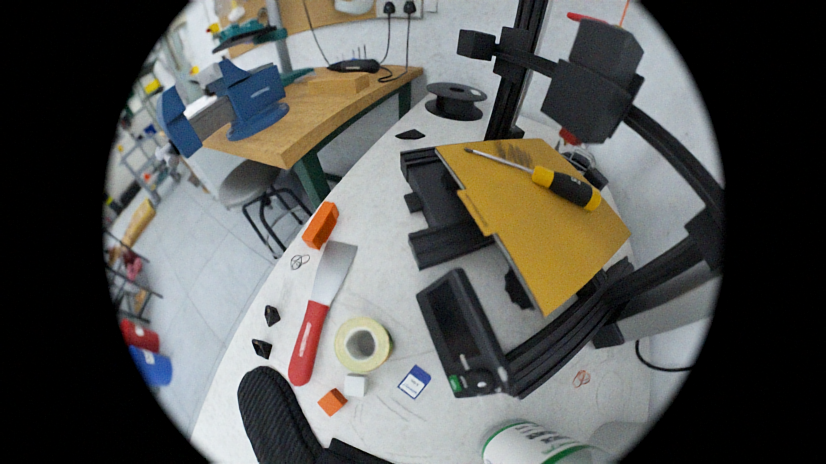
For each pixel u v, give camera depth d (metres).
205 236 1.038
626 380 0.126
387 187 0.325
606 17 0.213
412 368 0.169
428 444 0.120
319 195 0.377
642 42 0.180
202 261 0.913
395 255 0.250
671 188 0.179
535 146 0.279
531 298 0.138
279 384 0.138
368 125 0.896
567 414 0.122
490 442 0.103
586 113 0.099
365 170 0.351
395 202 0.305
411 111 0.529
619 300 0.144
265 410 0.114
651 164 0.236
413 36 0.510
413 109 0.540
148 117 1.263
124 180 1.107
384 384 0.158
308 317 0.180
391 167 0.358
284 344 0.170
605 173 0.414
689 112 0.111
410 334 0.193
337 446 0.108
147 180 1.561
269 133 0.262
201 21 0.424
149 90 0.712
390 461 0.106
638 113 0.081
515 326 0.197
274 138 0.250
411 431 0.128
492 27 0.408
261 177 0.563
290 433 0.105
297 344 0.162
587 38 0.069
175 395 0.345
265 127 0.275
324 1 0.425
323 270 0.227
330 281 0.218
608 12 0.198
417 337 0.191
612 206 0.338
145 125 1.260
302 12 0.463
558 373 0.156
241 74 0.195
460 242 0.213
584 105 0.097
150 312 0.567
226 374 0.130
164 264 0.823
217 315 0.732
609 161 0.398
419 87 0.668
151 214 1.056
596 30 0.060
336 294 0.214
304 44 0.602
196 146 0.179
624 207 0.321
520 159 0.248
